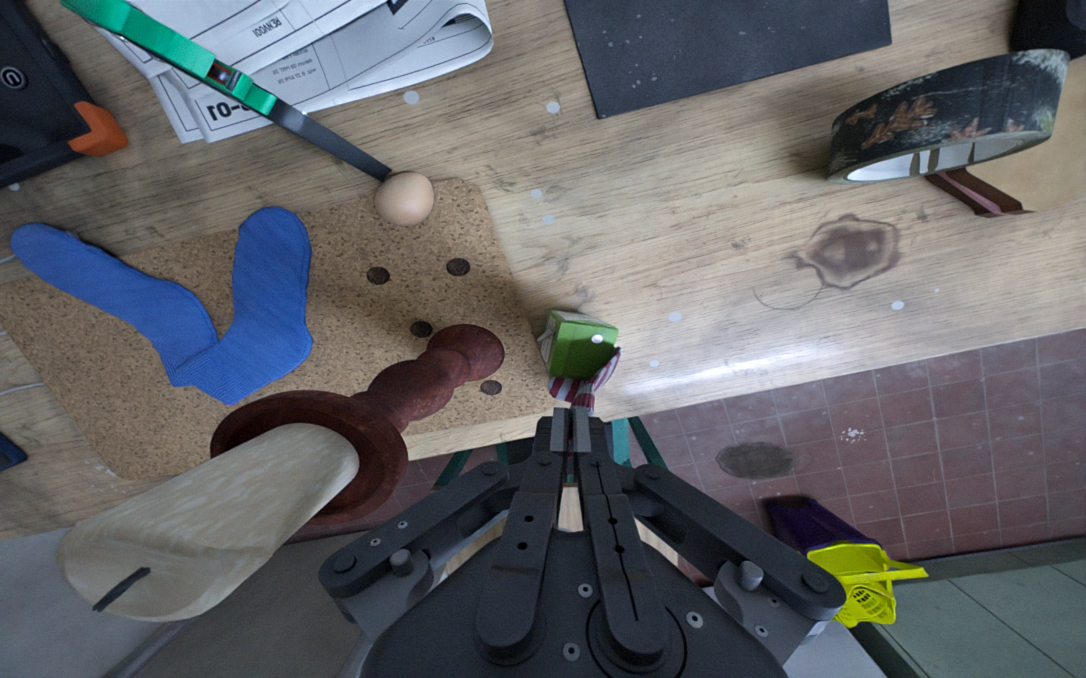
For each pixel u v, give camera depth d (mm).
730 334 347
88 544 79
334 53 294
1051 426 1139
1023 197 277
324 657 853
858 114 242
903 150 225
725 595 89
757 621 81
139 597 84
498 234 331
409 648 73
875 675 952
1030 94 198
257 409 128
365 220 327
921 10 273
